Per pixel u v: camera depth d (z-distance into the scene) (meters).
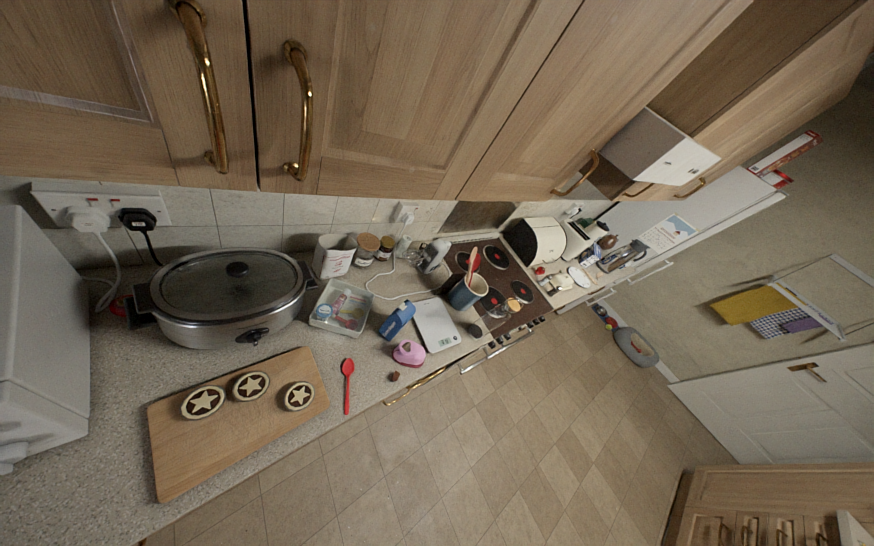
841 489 1.738
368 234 1.001
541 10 0.356
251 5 0.237
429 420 1.726
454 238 1.430
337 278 0.978
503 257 1.593
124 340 0.650
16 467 0.509
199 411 0.602
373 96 0.335
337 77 0.309
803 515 1.701
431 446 1.647
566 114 0.551
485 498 1.632
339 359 0.814
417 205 1.039
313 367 0.755
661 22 0.481
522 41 0.375
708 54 0.989
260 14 0.243
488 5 0.321
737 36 0.943
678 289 3.076
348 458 1.437
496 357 2.289
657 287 3.199
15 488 0.497
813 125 2.370
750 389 2.749
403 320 0.830
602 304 3.629
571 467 2.016
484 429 1.864
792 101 1.253
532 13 0.354
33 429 0.449
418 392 1.795
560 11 0.370
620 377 2.913
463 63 0.358
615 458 2.250
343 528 1.296
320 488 1.332
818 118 2.351
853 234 2.321
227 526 1.162
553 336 2.819
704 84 1.002
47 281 0.515
